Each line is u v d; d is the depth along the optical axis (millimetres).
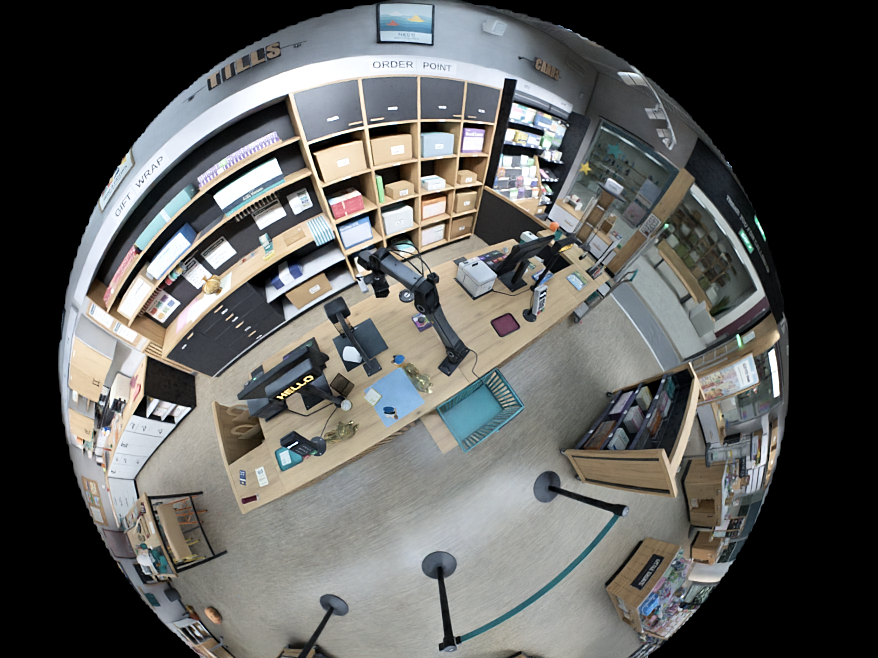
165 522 565
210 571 891
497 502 1510
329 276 2234
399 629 977
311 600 1050
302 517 1415
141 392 872
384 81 506
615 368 1959
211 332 1387
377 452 1672
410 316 1077
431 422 1165
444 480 1592
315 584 1144
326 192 1406
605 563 1108
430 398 924
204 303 1207
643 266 2905
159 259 607
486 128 1172
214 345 1514
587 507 1417
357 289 2292
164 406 1274
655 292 2602
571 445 1665
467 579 1233
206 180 522
